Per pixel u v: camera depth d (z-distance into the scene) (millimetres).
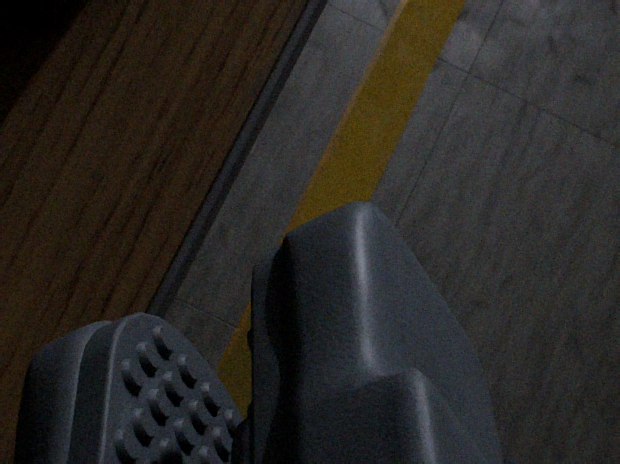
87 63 367
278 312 115
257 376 110
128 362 123
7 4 360
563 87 1318
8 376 346
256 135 389
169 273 359
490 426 127
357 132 1284
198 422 132
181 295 1230
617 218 1293
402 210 1271
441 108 1299
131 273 355
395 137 1287
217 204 371
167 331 133
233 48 373
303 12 380
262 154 1269
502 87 1311
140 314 131
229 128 368
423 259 1263
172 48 371
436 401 100
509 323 1258
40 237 355
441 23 1319
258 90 372
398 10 1317
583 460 1236
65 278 353
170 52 371
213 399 136
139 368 124
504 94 1310
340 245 116
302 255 117
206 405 136
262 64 373
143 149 363
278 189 1263
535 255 1276
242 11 376
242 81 371
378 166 1278
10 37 366
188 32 372
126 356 125
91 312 352
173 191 362
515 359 1250
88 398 119
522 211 1284
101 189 360
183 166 364
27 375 127
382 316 112
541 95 1314
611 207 1295
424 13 1319
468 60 1313
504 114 1305
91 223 357
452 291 1259
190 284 1233
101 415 117
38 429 119
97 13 371
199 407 132
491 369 1246
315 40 1301
